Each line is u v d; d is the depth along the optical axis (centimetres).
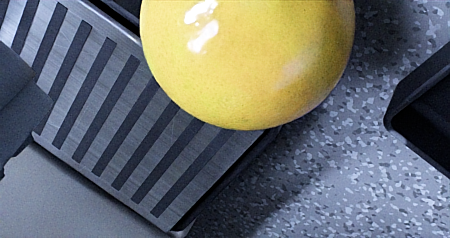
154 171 34.3
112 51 29.9
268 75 22.7
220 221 41.7
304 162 35.4
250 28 22.1
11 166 36.4
